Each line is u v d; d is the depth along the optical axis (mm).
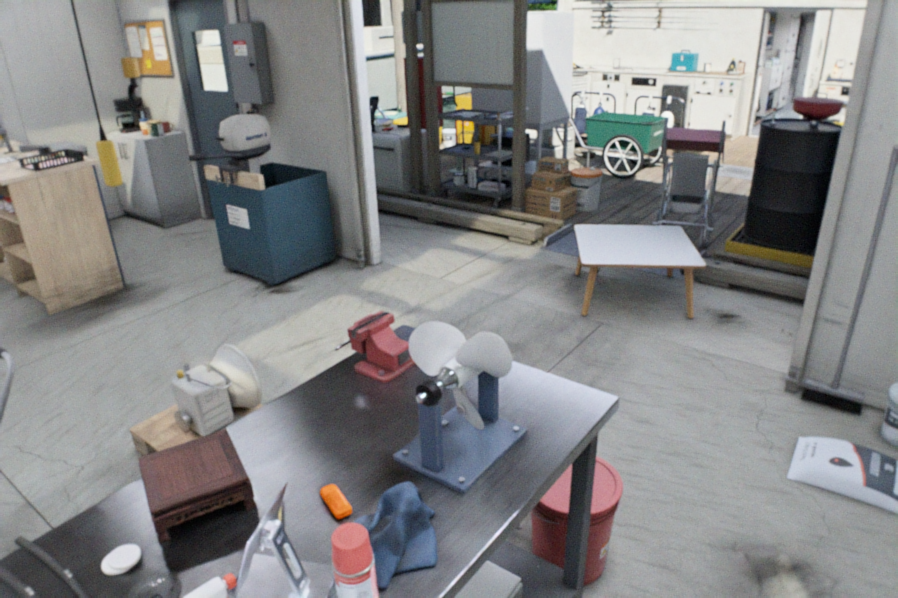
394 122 8879
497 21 5323
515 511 1274
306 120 4794
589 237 4263
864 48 2464
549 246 5201
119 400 3300
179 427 2769
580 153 8137
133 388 3406
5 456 2881
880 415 2963
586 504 1740
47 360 3713
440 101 6278
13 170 4098
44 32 5414
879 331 2887
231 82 5278
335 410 1617
